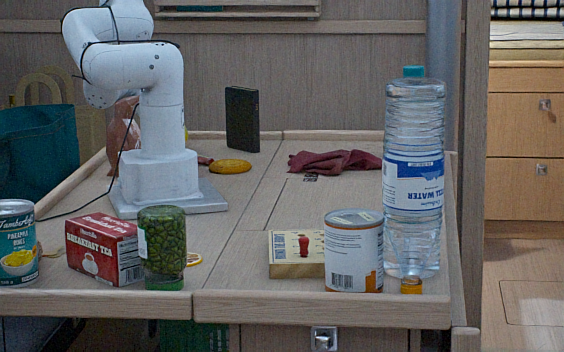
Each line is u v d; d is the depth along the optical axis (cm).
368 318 159.1
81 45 206.6
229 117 256.3
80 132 305.5
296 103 313.1
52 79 302.5
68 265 179.1
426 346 239.1
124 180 208.3
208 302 161.1
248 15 302.7
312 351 167.7
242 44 310.7
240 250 186.0
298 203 212.8
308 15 301.0
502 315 352.6
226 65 312.6
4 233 168.1
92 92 239.2
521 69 410.5
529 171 419.3
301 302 159.6
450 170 245.4
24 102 304.6
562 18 482.3
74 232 175.7
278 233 186.6
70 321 240.3
